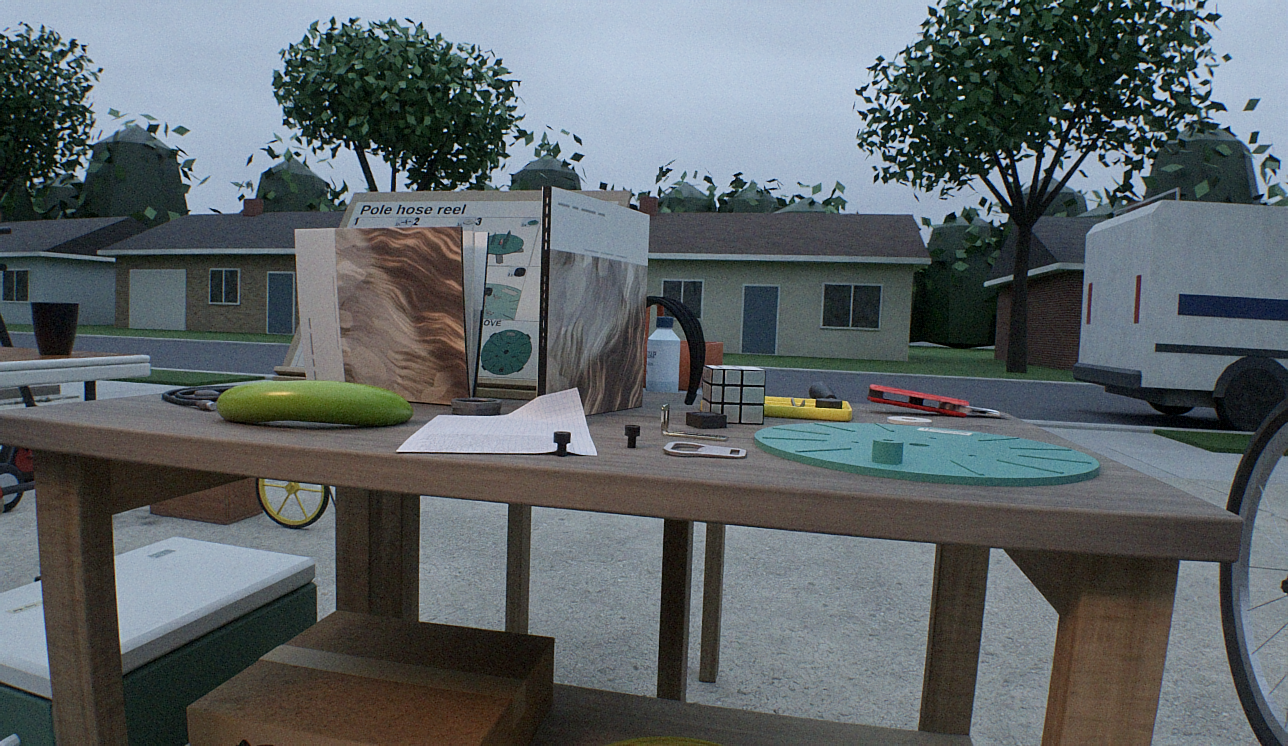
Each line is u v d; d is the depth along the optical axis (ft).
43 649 3.073
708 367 2.632
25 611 3.445
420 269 2.712
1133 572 1.564
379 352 2.839
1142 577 1.560
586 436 2.160
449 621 6.826
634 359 2.917
